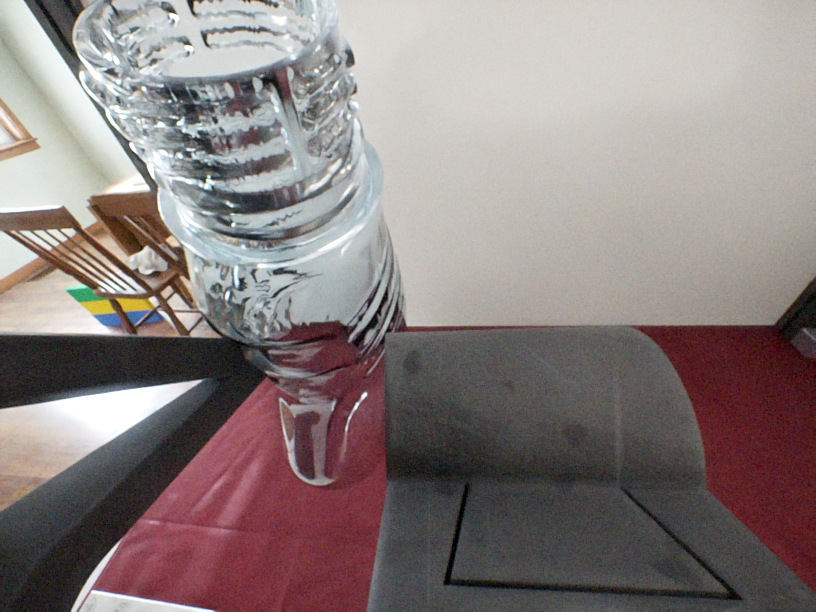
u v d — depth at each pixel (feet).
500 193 1.691
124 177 11.050
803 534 1.302
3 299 8.337
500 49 1.303
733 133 1.398
